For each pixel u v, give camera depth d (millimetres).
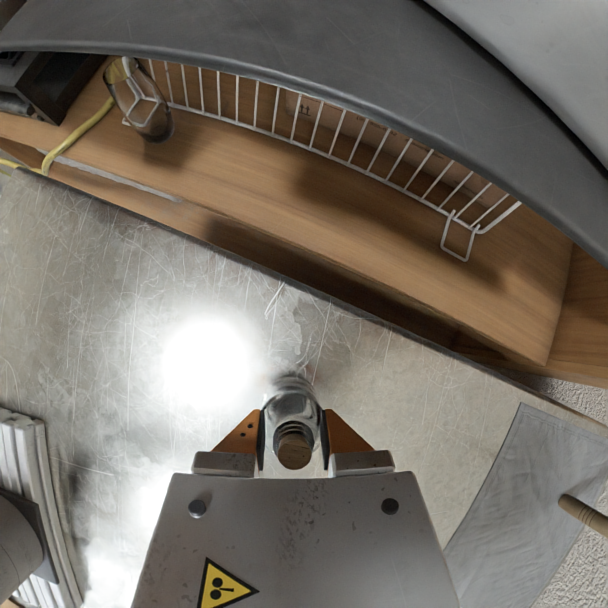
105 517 206
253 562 67
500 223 466
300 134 449
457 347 806
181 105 433
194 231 808
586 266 428
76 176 790
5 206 212
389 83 54
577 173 57
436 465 227
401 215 453
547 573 230
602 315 364
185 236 224
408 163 456
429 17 57
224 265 224
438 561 65
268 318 224
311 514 84
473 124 55
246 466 108
